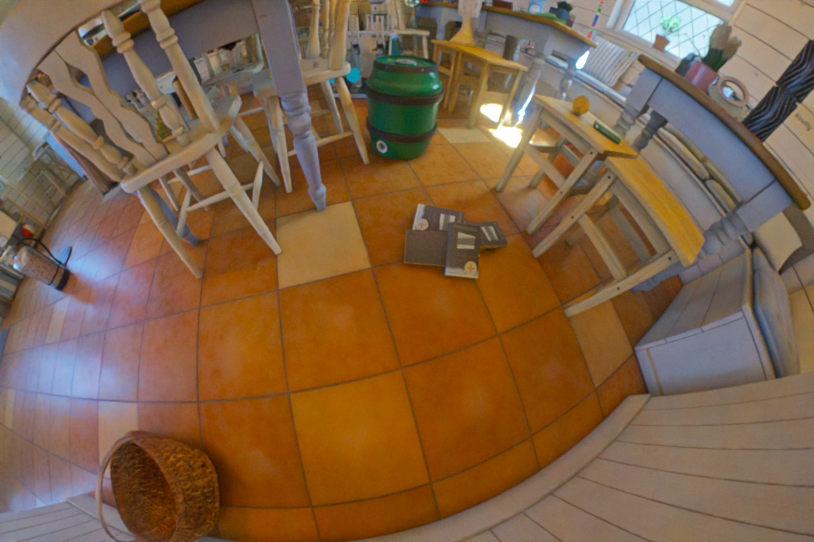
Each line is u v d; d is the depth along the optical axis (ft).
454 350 1.860
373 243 2.472
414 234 2.242
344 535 1.140
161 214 1.677
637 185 0.837
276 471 1.442
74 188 5.763
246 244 2.613
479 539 0.797
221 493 1.303
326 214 2.735
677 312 1.213
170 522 0.934
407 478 1.371
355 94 4.547
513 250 2.304
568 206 2.619
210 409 1.705
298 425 1.643
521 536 0.654
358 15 4.821
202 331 2.098
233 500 1.279
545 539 0.531
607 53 1.946
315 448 1.543
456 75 3.310
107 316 2.252
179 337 2.072
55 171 5.004
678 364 0.848
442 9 3.784
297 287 2.278
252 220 2.038
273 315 2.146
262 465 1.465
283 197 2.966
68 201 5.154
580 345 1.678
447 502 1.219
